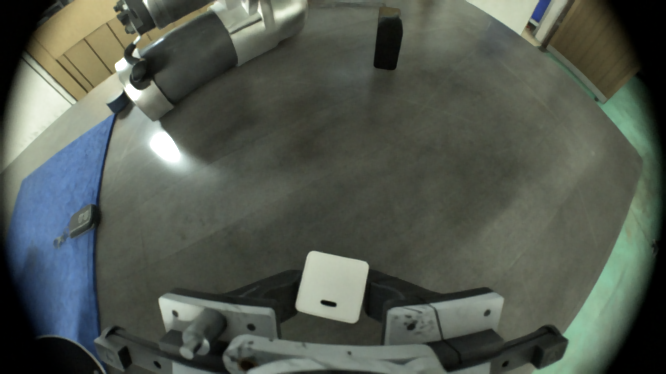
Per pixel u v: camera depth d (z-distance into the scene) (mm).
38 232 180
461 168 201
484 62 279
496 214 179
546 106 240
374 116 231
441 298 67
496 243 168
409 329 61
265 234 182
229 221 188
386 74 262
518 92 251
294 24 261
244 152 219
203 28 202
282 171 207
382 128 224
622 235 766
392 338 61
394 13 227
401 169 203
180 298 63
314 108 239
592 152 204
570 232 163
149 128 247
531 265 155
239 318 61
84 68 447
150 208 196
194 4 172
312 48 293
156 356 51
